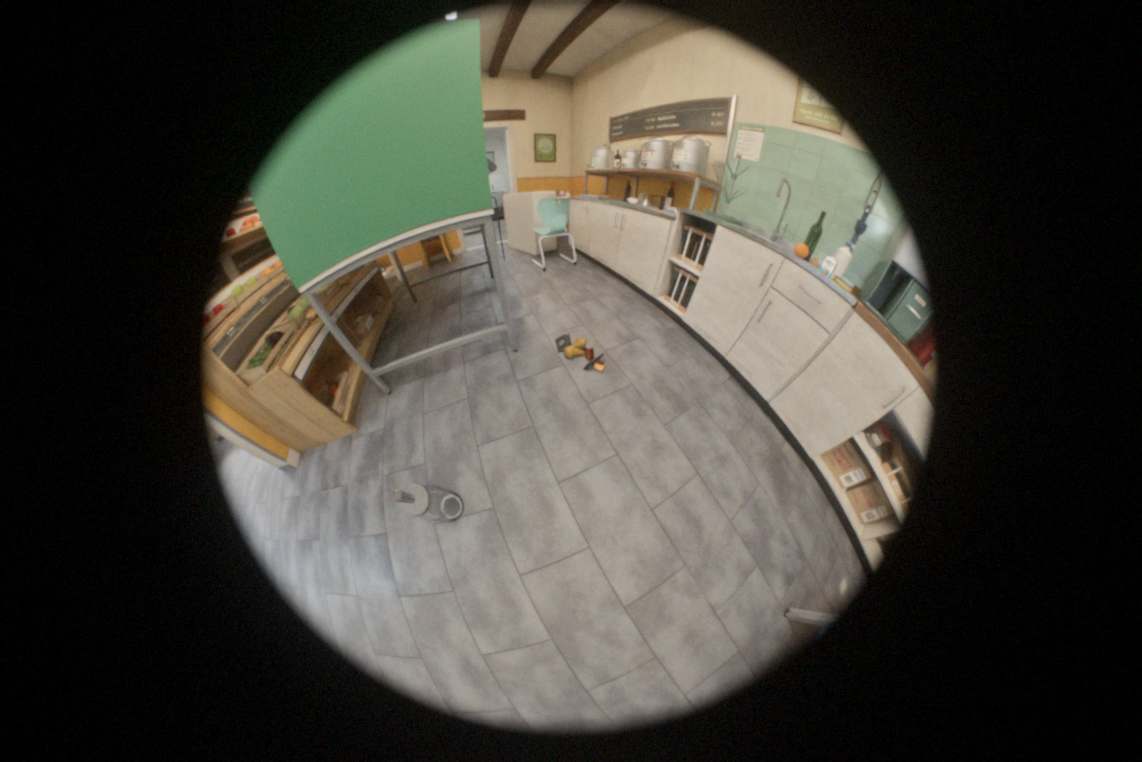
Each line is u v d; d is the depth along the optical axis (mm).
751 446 807
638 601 419
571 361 1221
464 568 489
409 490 467
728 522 578
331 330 578
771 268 653
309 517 380
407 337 1395
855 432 349
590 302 1680
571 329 1427
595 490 741
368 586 301
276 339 390
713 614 311
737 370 1104
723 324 1062
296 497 407
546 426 939
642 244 1450
